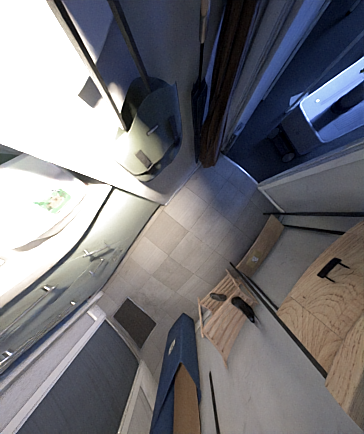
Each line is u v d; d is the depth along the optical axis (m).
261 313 0.694
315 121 0.910
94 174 0.217
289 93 1.227
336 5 1.252
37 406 0.838
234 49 0.256
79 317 1.017
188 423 0.773
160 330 1.112
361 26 1.231
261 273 0.885
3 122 0.130
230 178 1.189
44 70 0.129
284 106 1.221
